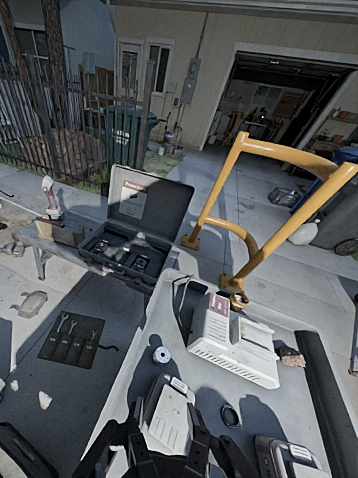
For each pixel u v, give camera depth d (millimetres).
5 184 2441
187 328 417
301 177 4943
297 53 3818
